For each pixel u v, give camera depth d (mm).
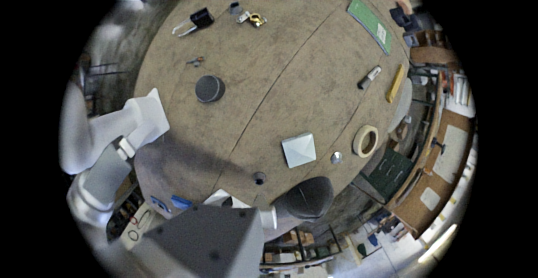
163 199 341
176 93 192
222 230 56
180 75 176
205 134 237
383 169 785
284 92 213
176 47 142
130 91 668
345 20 125
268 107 224
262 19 132
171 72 168
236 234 53
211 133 237
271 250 2738
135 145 71
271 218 95
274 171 286
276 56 182
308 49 175
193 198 325
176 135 232
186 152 252
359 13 92
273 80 202
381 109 231
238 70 190
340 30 144
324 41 164
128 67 486
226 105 216
